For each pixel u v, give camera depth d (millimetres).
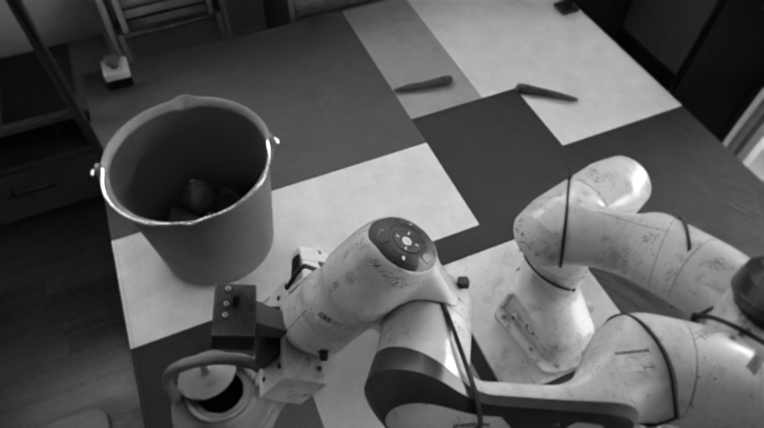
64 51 2084
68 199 2176
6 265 2130
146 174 1202
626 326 579
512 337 1148
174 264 1158
